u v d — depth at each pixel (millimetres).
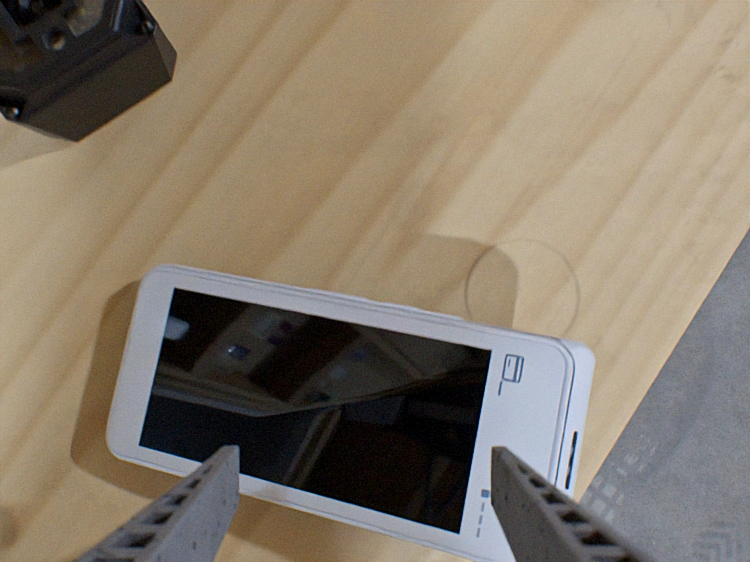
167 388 226
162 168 262
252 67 267
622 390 259
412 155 265
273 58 267
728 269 1141
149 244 259
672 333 262
